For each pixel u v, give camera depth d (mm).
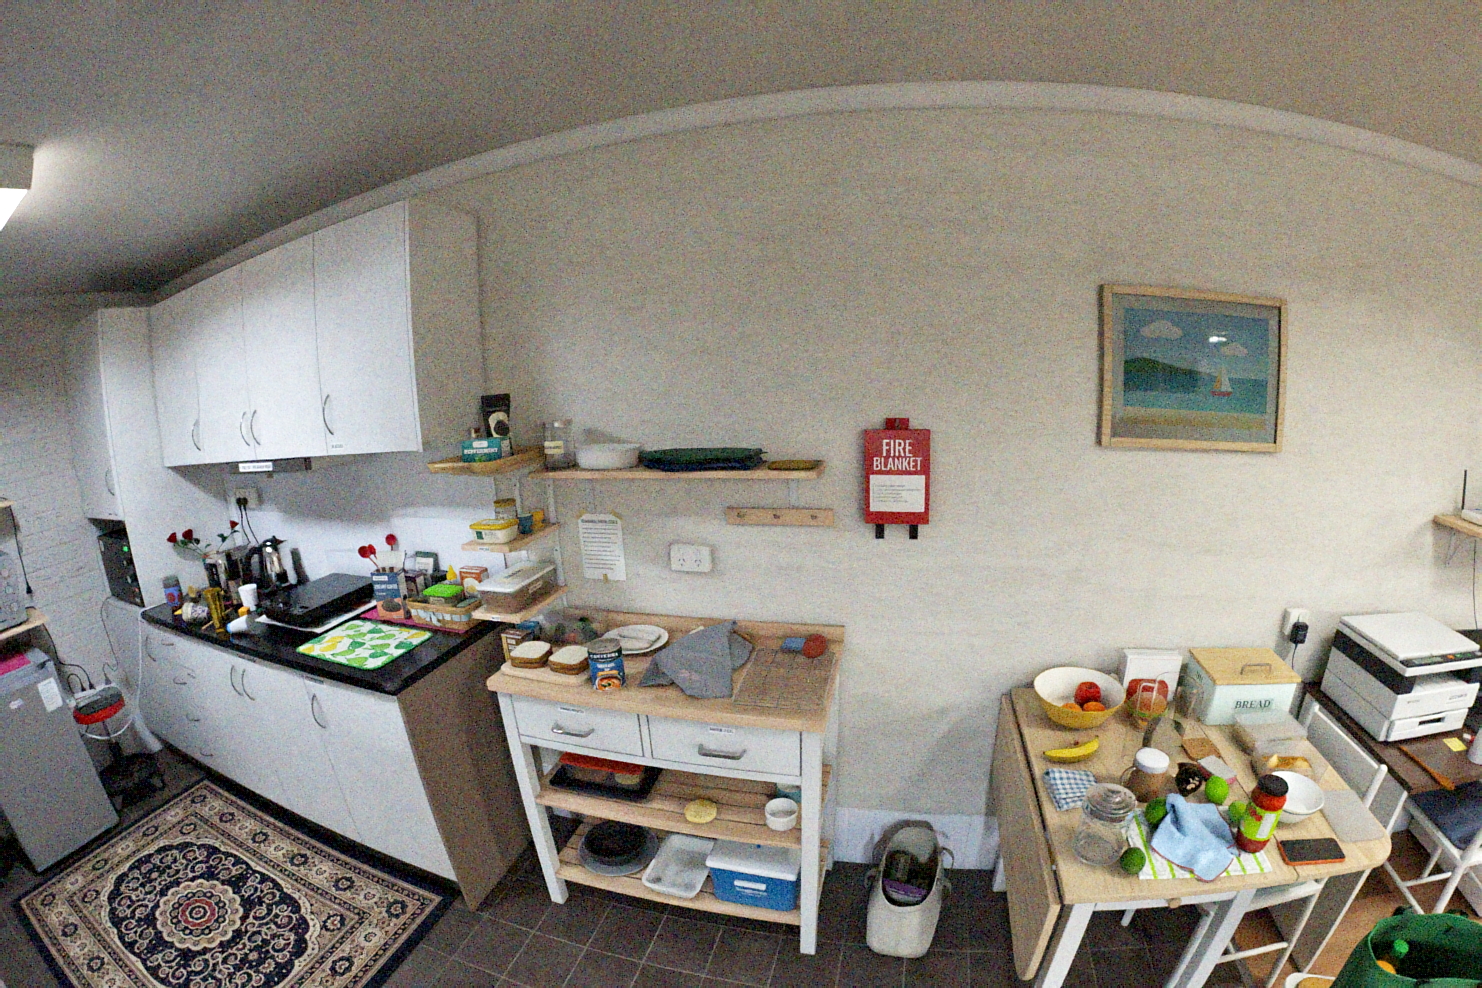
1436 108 721
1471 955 445
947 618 1653
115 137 825
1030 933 972
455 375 1691
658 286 1635
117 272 1719
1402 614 1202
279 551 2105
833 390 1589
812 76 1289
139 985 990
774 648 1702
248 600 1917
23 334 1534
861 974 1446
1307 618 1346
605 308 1685
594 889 1811
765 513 1694
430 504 1988
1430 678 1010
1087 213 1321
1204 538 1422
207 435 1847
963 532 1590
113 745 1809
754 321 1596
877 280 1496
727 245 1564
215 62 746
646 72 1231
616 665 1479
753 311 1590
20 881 1123
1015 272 1406
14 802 1170
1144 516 1456
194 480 2149
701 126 1492
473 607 1824
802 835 1429
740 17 1008
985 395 1497
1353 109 904
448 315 1637
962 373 1499
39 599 1680
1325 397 1240
